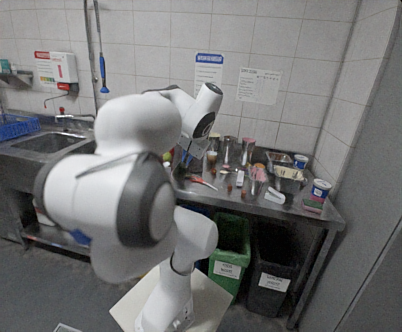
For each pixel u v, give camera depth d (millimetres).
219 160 1499
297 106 1380
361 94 996
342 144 1111
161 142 331
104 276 296
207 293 763
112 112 272
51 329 1234
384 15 880
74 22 1498
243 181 1241
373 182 859
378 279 789
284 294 1280
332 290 1041
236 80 1406
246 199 1066
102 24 1460
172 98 571
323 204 1085
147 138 294
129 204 217
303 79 1311
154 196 228
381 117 862
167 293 619
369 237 837
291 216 991
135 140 278
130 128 273
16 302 1347
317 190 1057
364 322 889
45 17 1531
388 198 766
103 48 1525
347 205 1020
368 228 850
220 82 1434
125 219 216
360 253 876
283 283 1239
